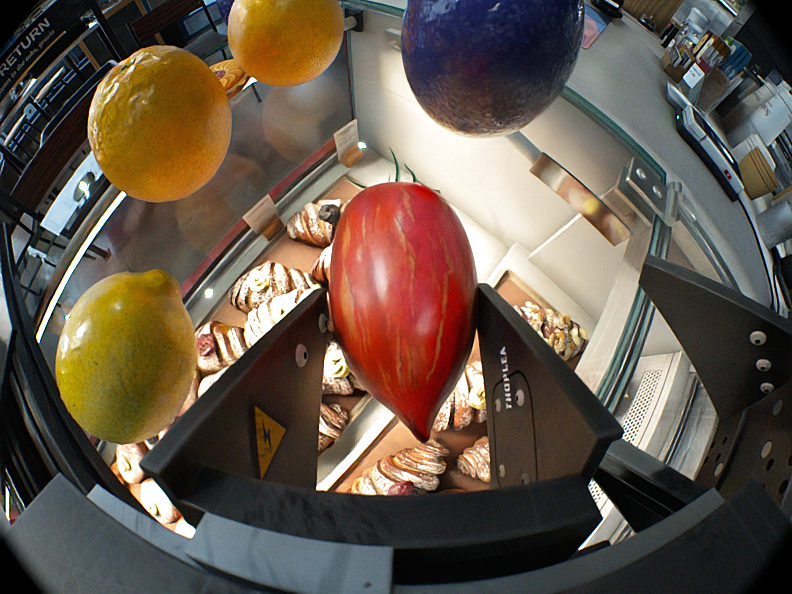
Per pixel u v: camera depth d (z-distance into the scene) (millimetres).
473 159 350
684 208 153
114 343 58
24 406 60
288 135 1217
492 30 69
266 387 51
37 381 75
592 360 152
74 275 956
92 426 51
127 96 56
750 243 189
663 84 272
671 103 242
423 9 75
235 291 360
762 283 174
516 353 56
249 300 360
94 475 74
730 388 52
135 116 62
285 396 59
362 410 367
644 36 398
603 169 223
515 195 350
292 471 57
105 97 52
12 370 63
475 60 83
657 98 241
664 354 305
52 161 460
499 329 68
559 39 67
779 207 150
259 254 414
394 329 71
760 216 199
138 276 76
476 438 340
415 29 85
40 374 82
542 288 406
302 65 126
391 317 72
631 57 281
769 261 192
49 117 769
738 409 50
